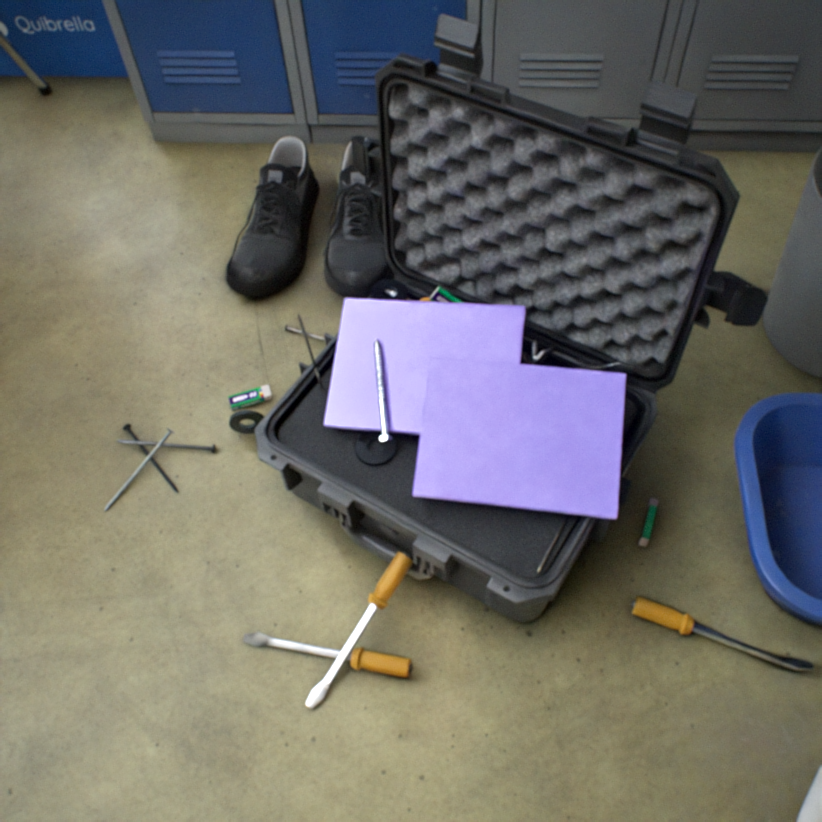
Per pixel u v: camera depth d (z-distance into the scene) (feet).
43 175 5.071
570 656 3.303
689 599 3.411
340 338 3.520
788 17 4.203
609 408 3.225
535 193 3.134
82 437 3.991
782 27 4.247
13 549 3.676
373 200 4.397
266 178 4.487
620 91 4.617
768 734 3.109
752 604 3.387
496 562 3.073
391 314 3.510
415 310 3.495
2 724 3.257
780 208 4.631
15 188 5.017
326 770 3.109
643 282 3.075
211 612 3.473
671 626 3.292
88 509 3.771
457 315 3.454
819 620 3.002
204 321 4.362
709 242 2.788
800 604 3.006
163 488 3.814
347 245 4.366
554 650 3.320
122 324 4.377
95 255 4.670
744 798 2.993
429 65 2.955
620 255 3.044
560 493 3.145
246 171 5.007
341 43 4.523
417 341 3.451
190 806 3.061
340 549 3.605
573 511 3.121
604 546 3.557
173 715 3.246
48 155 5.175
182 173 5.023
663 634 3.335
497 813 3.002
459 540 3.165
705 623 3.352
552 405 3.248
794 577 3.429
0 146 5.246
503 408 3.261
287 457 3.365
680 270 2.965
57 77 5.628
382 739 3.161
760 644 3.296
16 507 3.794
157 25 4.527
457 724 3.179
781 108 4.619
